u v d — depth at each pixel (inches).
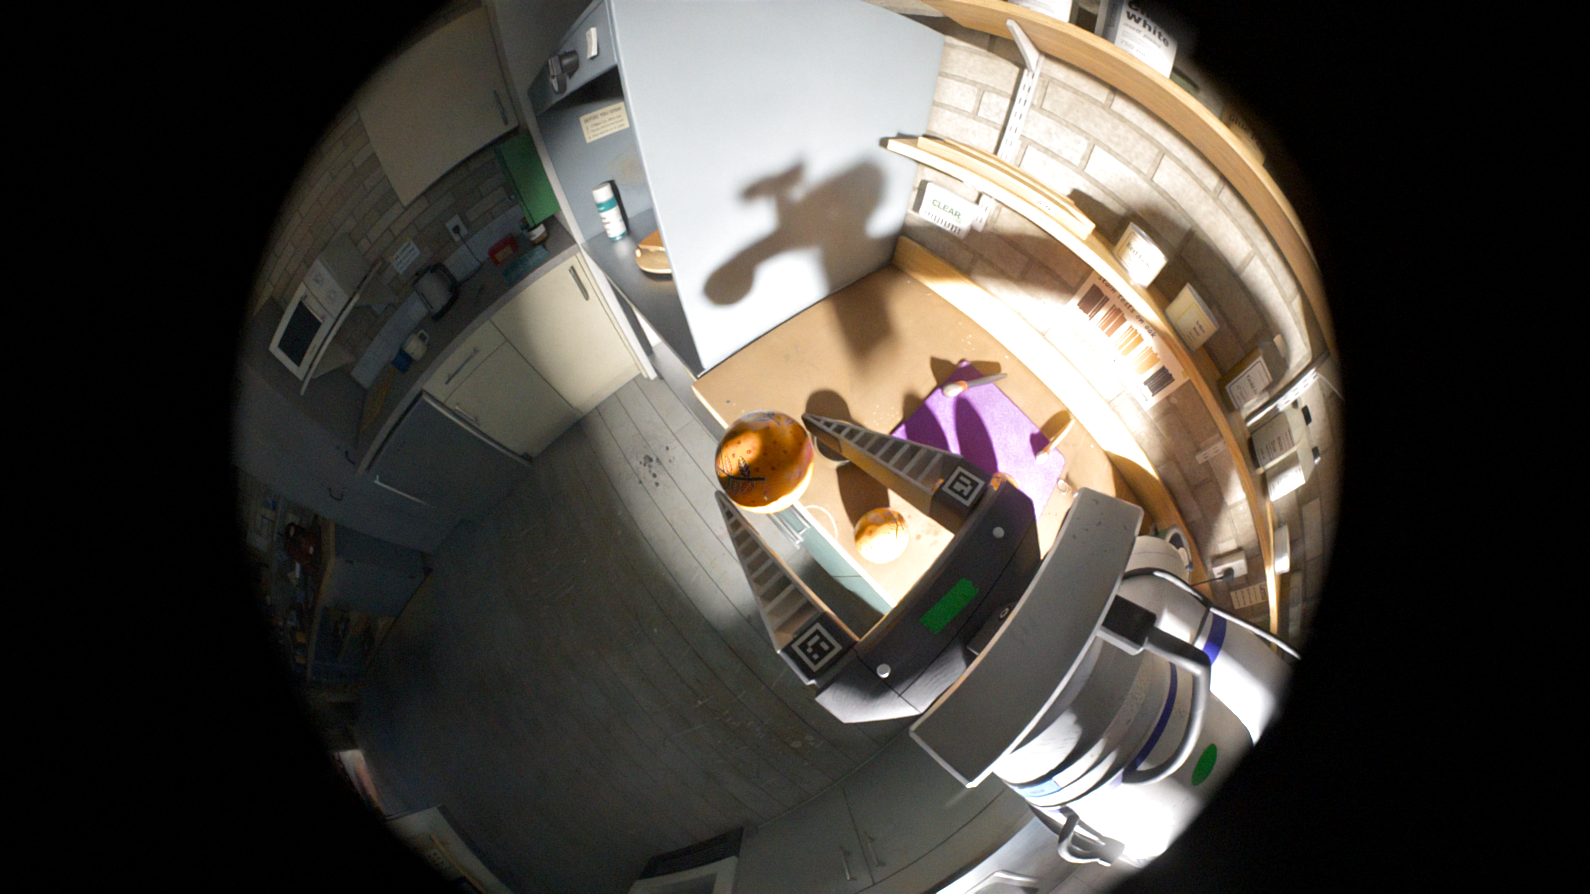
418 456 29.35
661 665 42.32
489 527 50.30
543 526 51.48
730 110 9.04
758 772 33.94
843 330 24.96
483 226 31.14
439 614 39.09
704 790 31.44
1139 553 6.00
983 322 25.43
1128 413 17.13
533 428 50.34
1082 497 2.72
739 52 6.43
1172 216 5.76
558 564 48.57
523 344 38.30
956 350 24.44
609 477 56.26
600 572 48.60
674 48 5.10
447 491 37.87
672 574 49.22
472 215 27.79
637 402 63.26
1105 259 9.40
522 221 29.94
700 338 20.25
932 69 10.44
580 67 5.55
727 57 6.47
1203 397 6.77
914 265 27.43
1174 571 4.49
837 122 12.41
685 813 28.24
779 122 10.85
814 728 38.09
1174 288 8.59
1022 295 20.91
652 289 27.58
